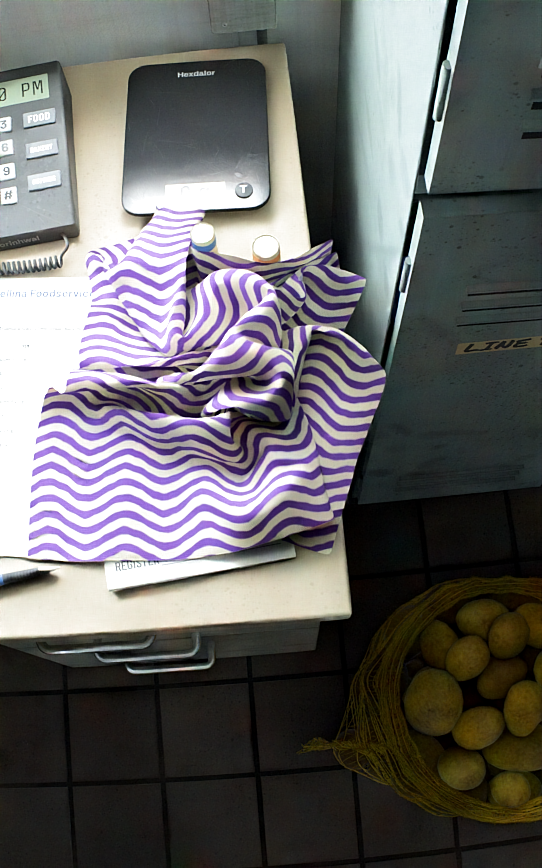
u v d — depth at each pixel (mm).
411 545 1526
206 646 1207
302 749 1414
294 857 1363
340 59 981
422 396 975
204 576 772
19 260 886
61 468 807
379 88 724
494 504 1542
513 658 1056
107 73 963
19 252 889
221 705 1452
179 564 770
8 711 1462
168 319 798
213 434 767
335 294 841
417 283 727
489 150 558
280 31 971
